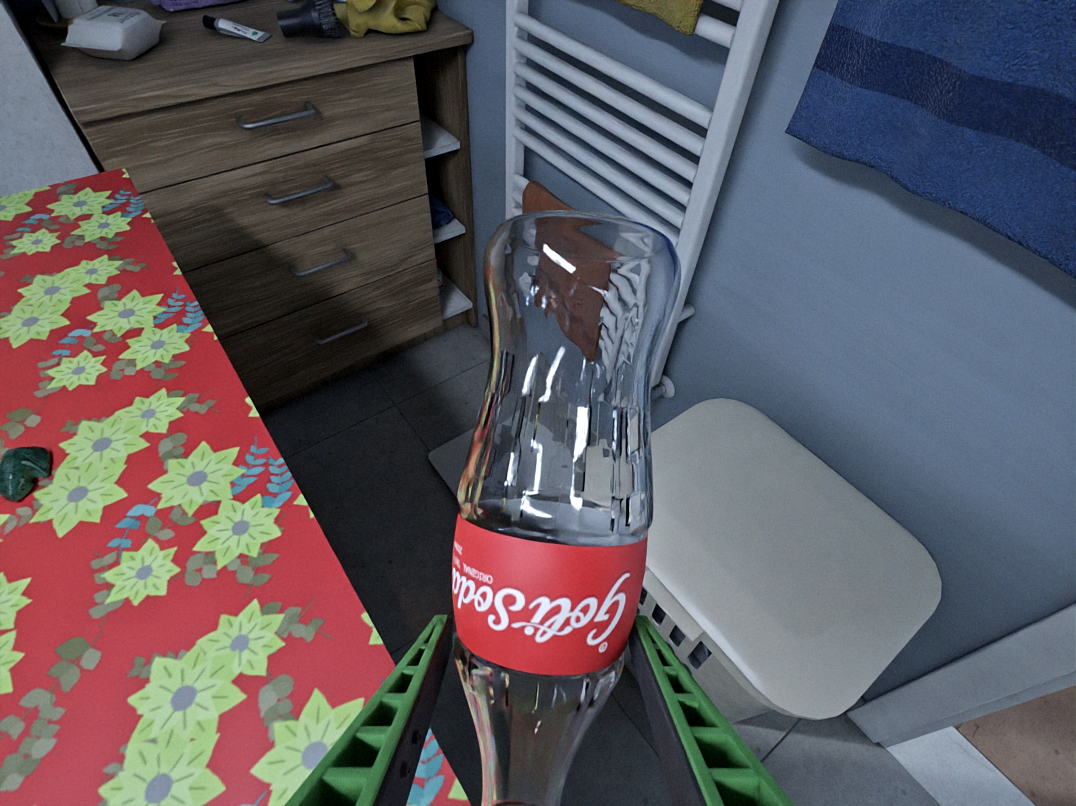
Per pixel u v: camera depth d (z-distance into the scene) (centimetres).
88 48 97.4
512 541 13.1
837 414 87.8
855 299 77.1
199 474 51.2
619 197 95.4
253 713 39.5
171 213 107.3
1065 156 46.4
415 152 130.0
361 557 134.0
